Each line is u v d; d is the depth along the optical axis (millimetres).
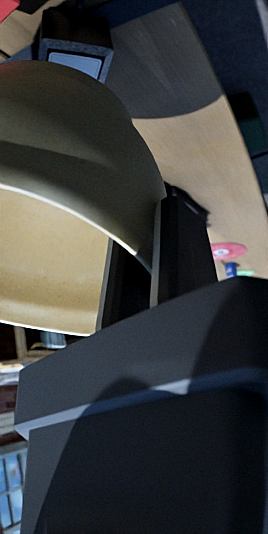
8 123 72
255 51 414
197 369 70
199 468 72
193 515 72
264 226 479
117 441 93
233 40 398
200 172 340
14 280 220
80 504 103
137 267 118
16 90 71
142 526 83
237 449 66
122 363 90
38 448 124
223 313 65
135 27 122
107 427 96
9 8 80
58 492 112
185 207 98
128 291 115
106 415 97
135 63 163
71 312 214
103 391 95
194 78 171
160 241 97
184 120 237
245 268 732
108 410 97
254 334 60
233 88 594
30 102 72
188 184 377
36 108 72
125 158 86
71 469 108
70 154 78
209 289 67
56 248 207
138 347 85
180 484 76
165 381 78
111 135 82
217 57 477
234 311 62
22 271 217
